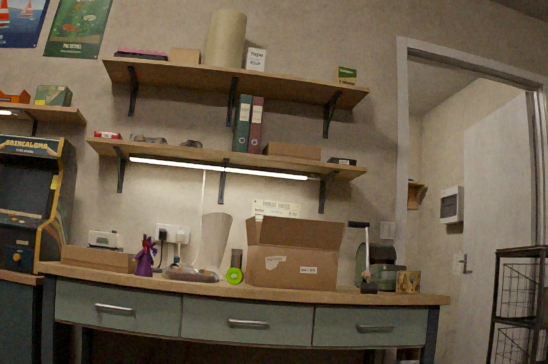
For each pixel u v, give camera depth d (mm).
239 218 1951
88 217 1845
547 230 2230
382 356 1944
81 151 1887
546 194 2277
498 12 2410
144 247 1319
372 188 2071
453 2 2354
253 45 2098
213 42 1859
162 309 1260
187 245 1896
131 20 2025
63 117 1805
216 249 1700
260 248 1422
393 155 2116
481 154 3083
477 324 2821
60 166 1561
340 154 2073
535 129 2427
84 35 1973
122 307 1210
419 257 4350
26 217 1470
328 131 2075
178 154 1772
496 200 2802
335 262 1470
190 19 2072
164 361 1780
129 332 1244
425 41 2265
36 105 1700
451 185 3889
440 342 3654
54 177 1571
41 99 1759
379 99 2155
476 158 3163
